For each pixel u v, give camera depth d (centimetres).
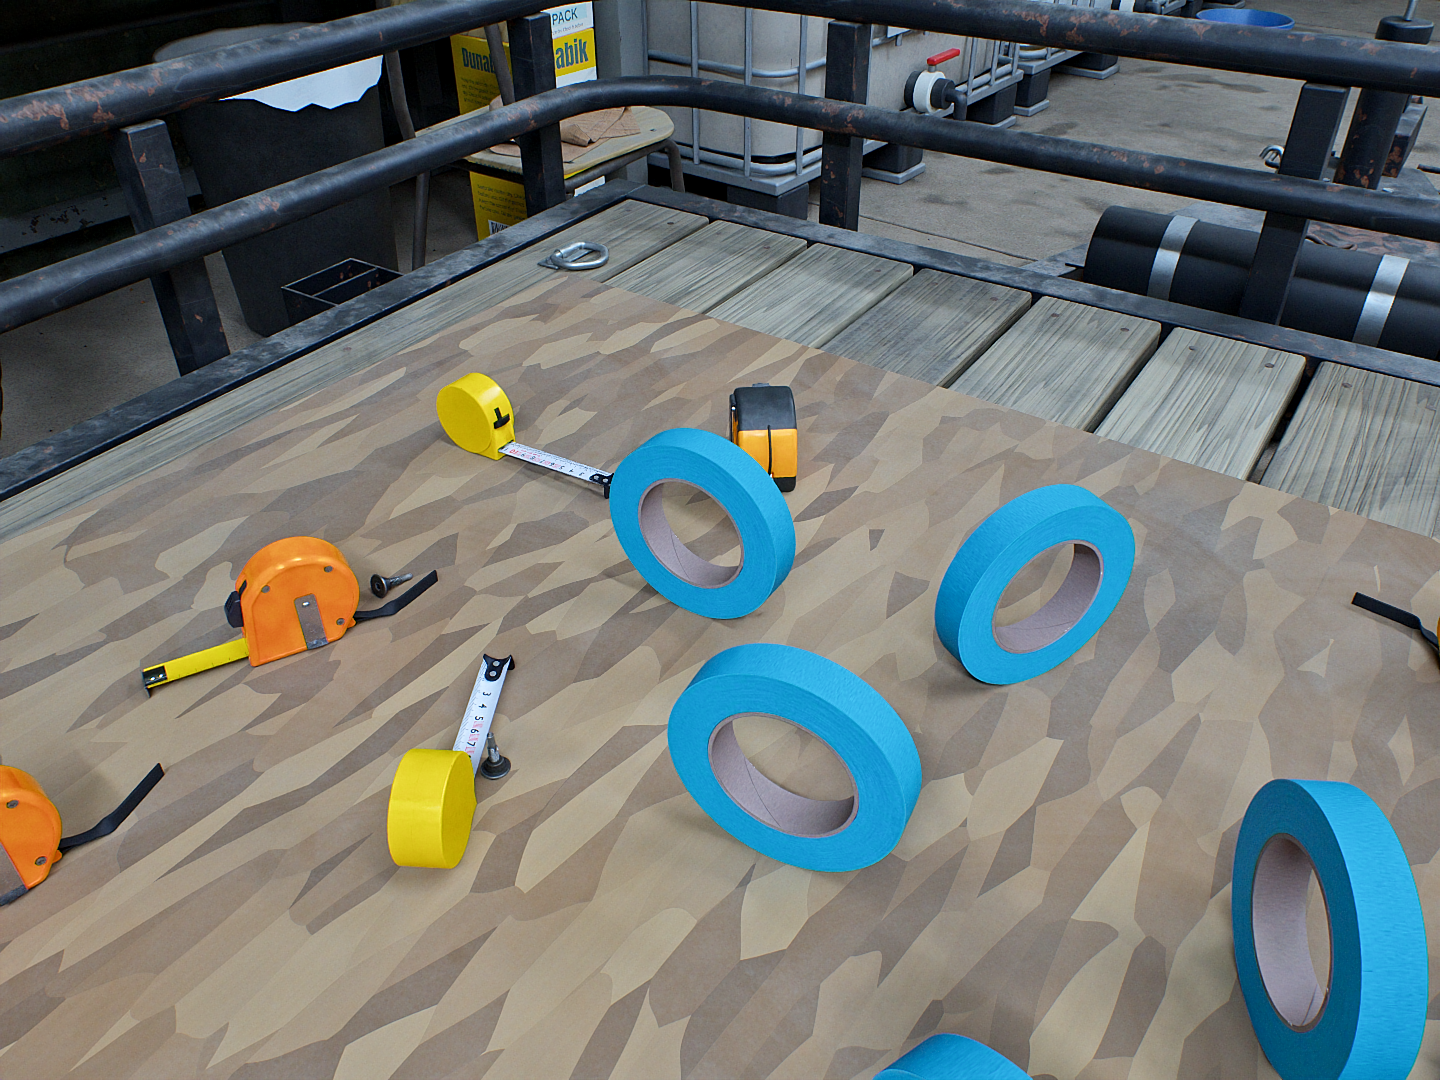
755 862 60.2
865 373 104.5
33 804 56.9
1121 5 353.5
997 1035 52.3
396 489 89.3
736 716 55.6
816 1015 53.1
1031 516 64.0
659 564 76.2
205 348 108.8
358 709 69.6
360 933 56.8
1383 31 154.1
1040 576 79.9
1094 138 316.0
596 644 74.3
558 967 55.2
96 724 68.7
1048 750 66.5
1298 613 76.5
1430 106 339.5
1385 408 101.3
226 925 57.2
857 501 87.6
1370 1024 43.0
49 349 214.3
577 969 55.1
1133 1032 52.3
